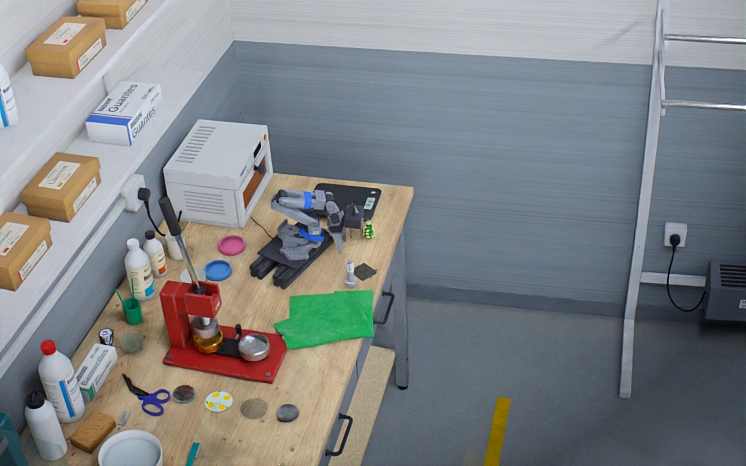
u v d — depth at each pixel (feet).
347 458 9.876
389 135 11.957
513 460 10.243
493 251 12.248
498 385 11.314
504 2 10.740
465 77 11.292
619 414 10.619
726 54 10.172
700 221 11.146
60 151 8.249
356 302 8.720
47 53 7.257
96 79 7.346
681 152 10.841
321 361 8.153
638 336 11.721
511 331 12.129
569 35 10.666
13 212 7.476
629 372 11.073
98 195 7.605
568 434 10.469
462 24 11.013
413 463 10.387
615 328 11.913
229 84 11.977
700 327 11.683
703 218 11.116
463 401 11.152
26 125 6.745
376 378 10.910
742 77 10.222
